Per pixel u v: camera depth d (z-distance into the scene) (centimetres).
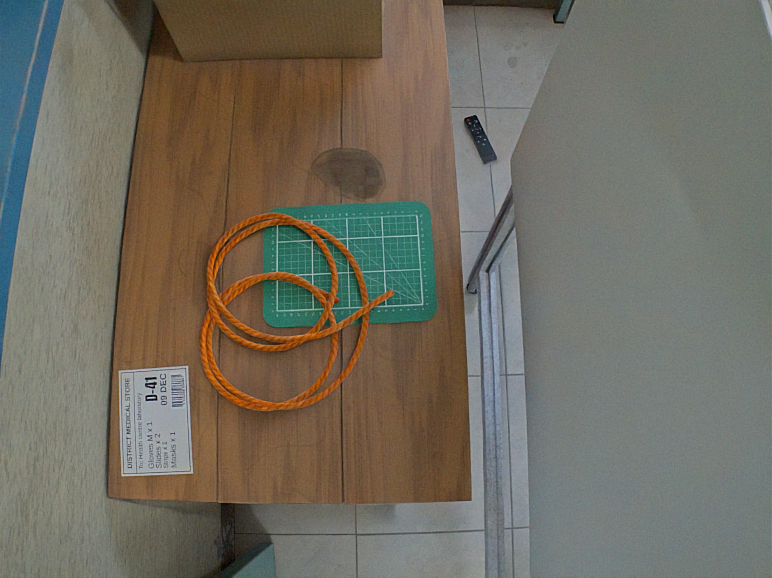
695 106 36.7
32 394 62.5
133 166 89.4
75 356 73.1
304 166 89.2
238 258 85.7
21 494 58.8
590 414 59.2
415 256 85.4
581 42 58.8
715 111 34.3
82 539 71.3
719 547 33.6
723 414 34.1
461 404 80.7
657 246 43.7
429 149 89.9
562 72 66.2
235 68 93.6
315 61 93.8
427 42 94.8
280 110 91.6
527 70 182.8
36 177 64.0
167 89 92.8
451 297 84.3
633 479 47.6
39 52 35.2
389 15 96.1
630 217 48.8
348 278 84.6
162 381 81.3
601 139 54.9
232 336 81.8
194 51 91.0
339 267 85.0
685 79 37.8
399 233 86.3
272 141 90.2
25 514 59.2
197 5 80.4
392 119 91.1
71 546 68.4
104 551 77.1
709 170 35.5
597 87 55.1
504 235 121.8
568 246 66.9
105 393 81.5
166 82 93.1
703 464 36.2
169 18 82.8
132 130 92.0
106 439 80.9
